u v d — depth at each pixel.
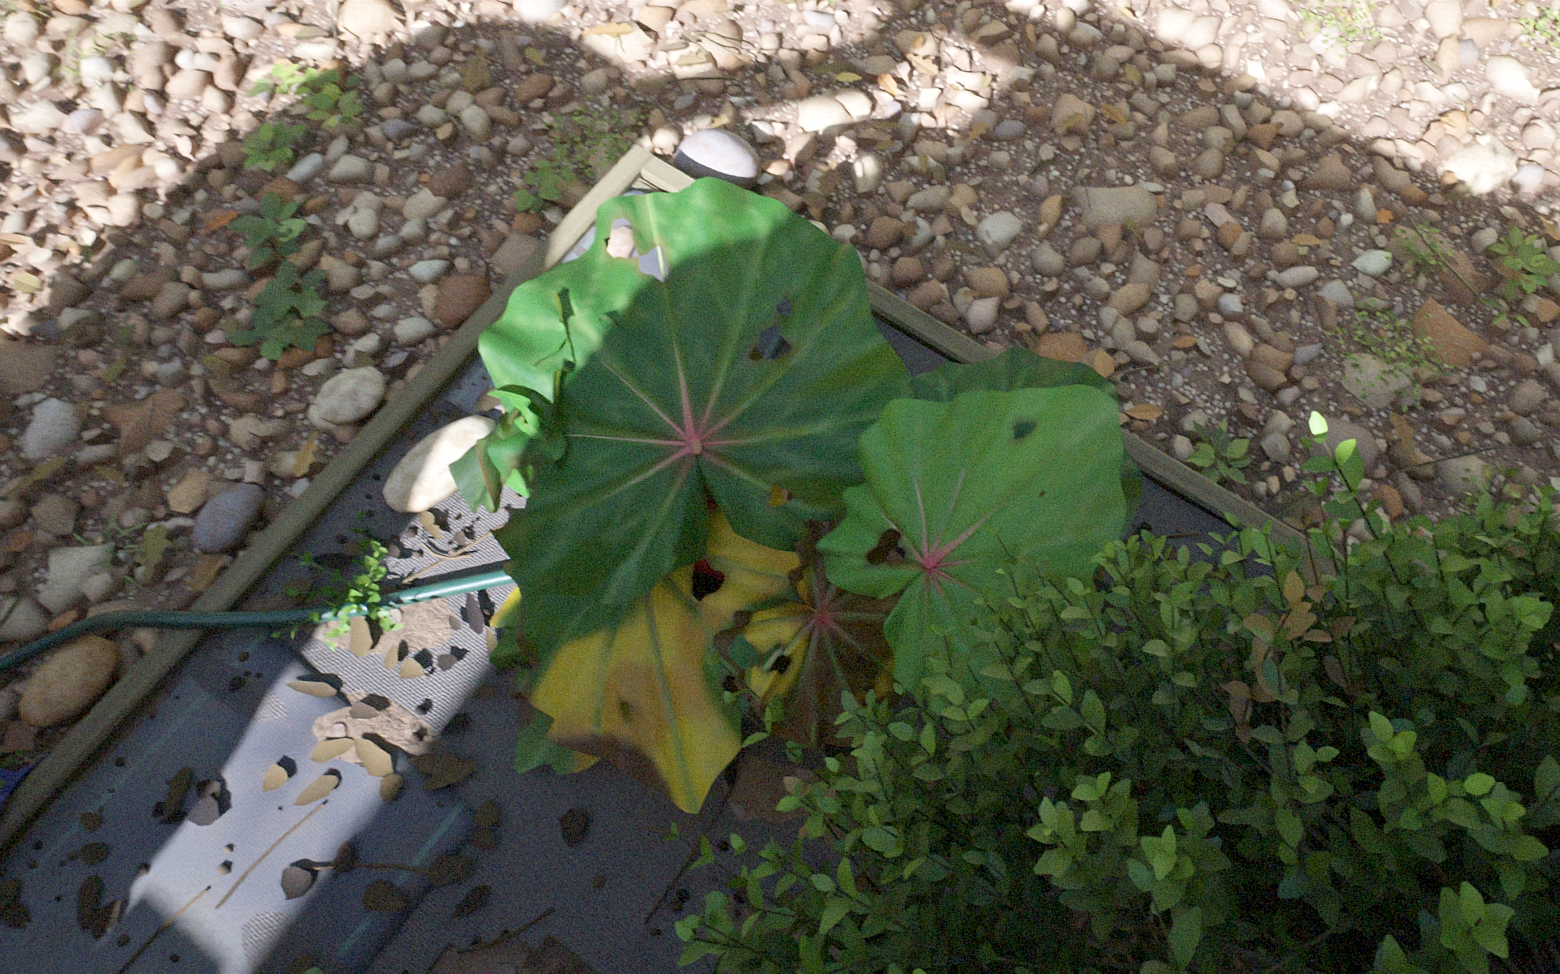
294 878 0.865
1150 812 0.517
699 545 0.819
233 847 0.877
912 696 0.946
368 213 1.259
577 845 0.886
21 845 0.872
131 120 1.308
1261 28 1.437
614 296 0.891
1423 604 0.525
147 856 0.872
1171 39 1.430
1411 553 0.493
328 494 1.004
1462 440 1.163
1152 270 1.247
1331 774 0.528
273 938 0.847
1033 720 0.541
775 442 0.823
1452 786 0.382
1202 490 1.034
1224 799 0.565
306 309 1.177
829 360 0.847
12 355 1.158
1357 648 0.673
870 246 1.264
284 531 0.986
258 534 1.077
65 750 0.895
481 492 0.913
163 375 1.149
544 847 0.884
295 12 1.410
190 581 1.035
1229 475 1.117
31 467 1.112
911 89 1.385
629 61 1.393
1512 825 0.388
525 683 0.868
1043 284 1.253
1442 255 1.267
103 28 1.379
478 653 0.958
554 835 0.889
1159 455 1.050
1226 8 1.455
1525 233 1.305
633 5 1.432
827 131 1.328
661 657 0.826
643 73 1.385
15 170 1.289
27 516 1.089
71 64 1.357
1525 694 0.447
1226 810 0.508
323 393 1.116
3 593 1.055
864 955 0.473
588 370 0.858
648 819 0.898
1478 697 0.497
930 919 0.462
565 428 0.854
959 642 0.714
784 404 0.838
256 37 1.392
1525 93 1.394
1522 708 0.484
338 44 1.384
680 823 0.895
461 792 0.904
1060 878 0.447
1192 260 1.273
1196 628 0.557
